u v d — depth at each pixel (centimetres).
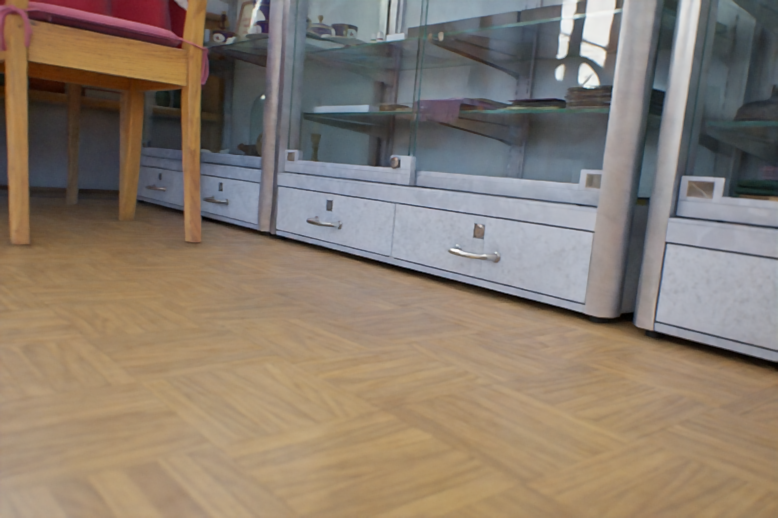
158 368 64.9
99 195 272.8
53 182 272.5
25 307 83.6
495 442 54.0
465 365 75.0
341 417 56.4
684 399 69.6
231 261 133.8
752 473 52.3
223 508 40.3
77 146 224.7
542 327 98.1
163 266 121.3
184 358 68.7
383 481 45.5
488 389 67.3
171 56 150.4
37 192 260.7
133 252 134.3
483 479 47.2
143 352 69.5
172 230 176.5
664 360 85.1
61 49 135.0
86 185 281.0
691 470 51.8
